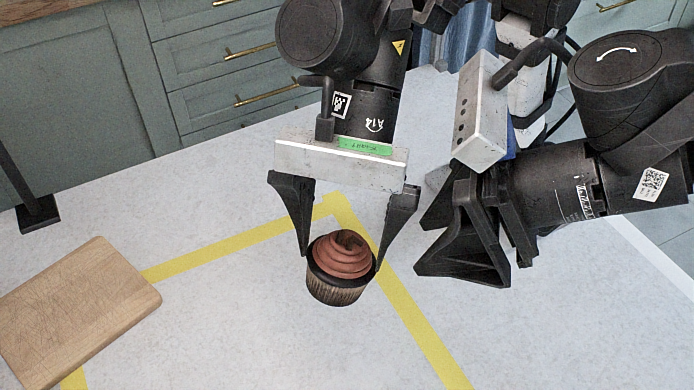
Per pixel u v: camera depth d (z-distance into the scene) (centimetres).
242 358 81.6
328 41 41.2
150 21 136.8
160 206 100.2
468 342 82.3
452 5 46.7
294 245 94.1
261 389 78.6
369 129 47.8
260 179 103.7
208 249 94.0
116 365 81.5
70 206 100.8
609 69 36.0
